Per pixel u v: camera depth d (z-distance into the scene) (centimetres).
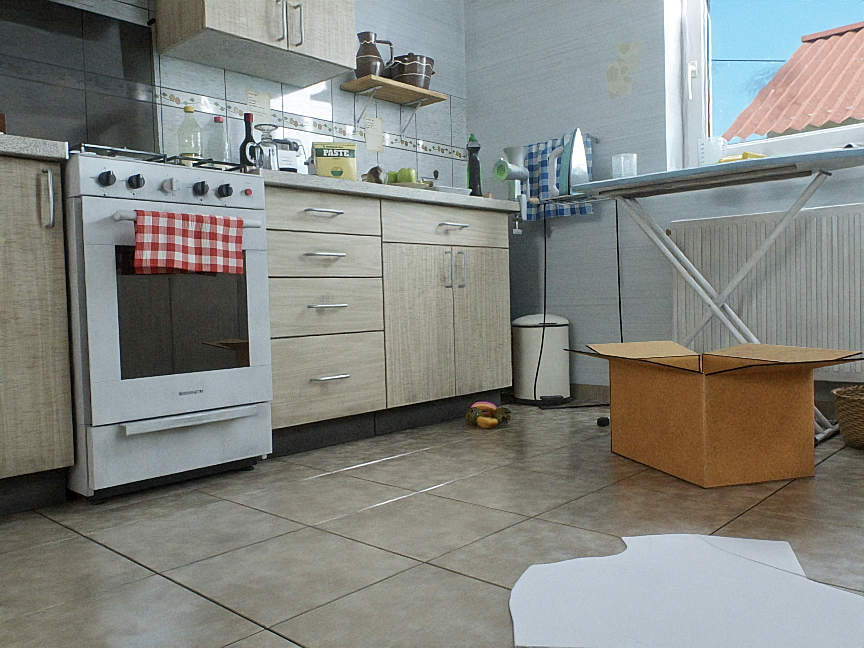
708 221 273.6
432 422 272.5
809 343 251.6
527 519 153.6
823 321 247.9
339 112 302.5
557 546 136.1
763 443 175.8
